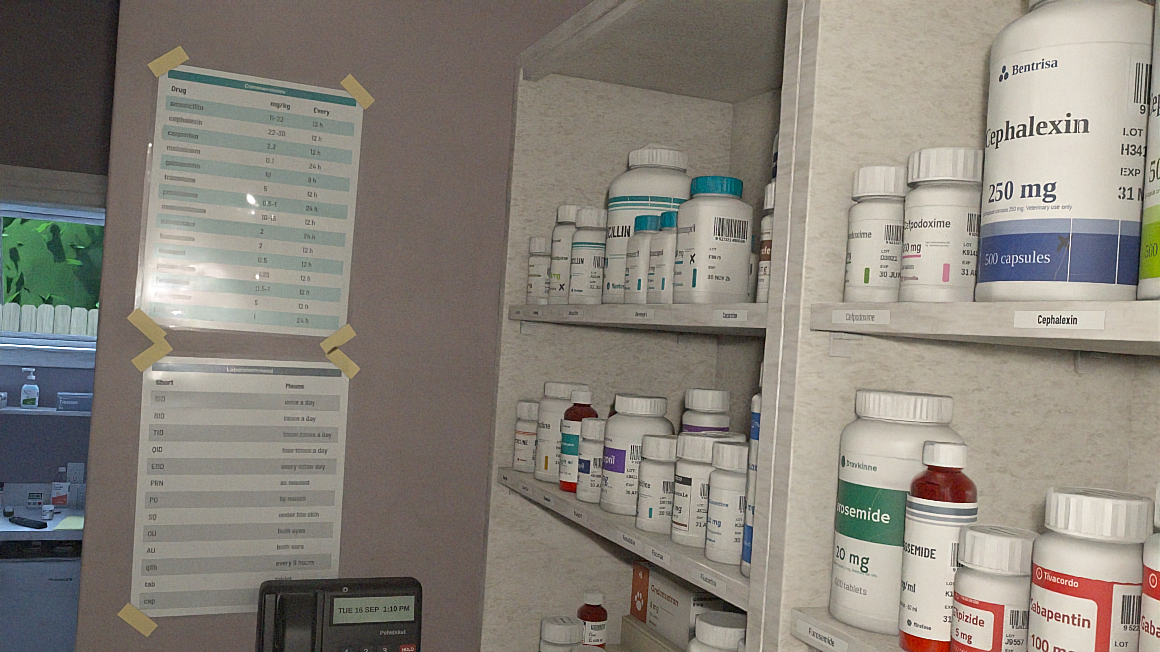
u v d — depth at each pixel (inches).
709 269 32.12
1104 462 29.62
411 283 47.55
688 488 32.47
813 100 25.78
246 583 45.03
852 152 26.18
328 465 46.25
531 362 48.93
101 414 42.82
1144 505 18.52
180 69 43.64
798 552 25.81
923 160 22.97
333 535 46.39
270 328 45.20
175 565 43.94
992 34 27.80
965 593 20.67
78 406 184.39
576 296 41.86
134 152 43.09
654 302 34.70
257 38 44.83
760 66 45.32
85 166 93.11
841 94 26.02
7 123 90.75
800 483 25.79
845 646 23.56
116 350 42.98
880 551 23.77
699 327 33.99
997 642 20.21
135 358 43.16
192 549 44.18
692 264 32.39
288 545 45.66
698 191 32.78
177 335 43.85
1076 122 19.54
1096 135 19.40
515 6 49.16
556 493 41.46
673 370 51.75
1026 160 20.11
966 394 27.70
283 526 45.57
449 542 48.46
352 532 46.76
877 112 26.45
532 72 47.12
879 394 24.29
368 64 46.63
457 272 48.35
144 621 43.48
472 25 48.40
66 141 92.50
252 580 45.12
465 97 48.34
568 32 42.57
